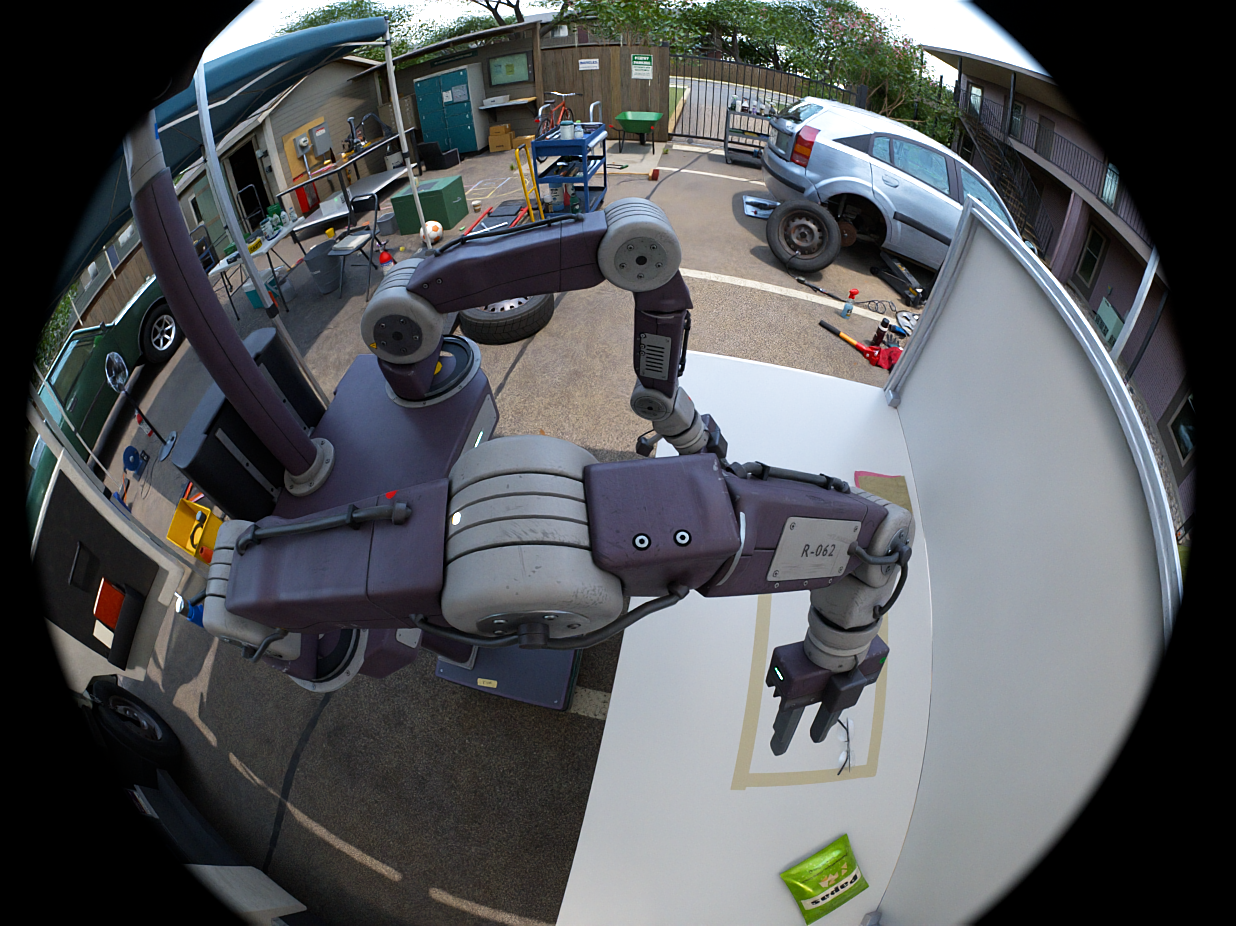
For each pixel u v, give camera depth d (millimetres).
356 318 2688
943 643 697
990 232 560
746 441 1086
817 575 238
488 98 4577
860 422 1120
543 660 1212
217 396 344
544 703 1135
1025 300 488
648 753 683
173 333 2908
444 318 472
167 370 2827
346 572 190
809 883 426
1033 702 322
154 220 120
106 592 535
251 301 3024
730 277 2770
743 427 1112
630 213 389
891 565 263
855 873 412
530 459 195
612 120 5032
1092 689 175
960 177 1863
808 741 666
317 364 2422
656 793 633
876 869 425
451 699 1335
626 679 771
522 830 1051
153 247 137
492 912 797
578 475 203
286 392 445
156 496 1820
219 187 593
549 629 195
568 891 495
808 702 314
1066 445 394
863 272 2962
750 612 838
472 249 409
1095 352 273
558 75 4386
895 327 2451
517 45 3812
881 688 707
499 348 2365
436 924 701
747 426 1114
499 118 5034
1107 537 251
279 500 440
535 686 1164
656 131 5092
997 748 359
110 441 2290
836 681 295
